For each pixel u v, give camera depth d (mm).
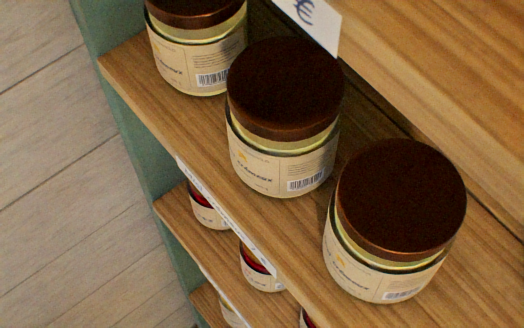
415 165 396
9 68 585
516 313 457
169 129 531
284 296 773
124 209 921
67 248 891
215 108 541
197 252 800
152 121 535
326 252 446
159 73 559
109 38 561
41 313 978
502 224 494
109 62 565
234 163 486
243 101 418
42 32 581
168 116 537
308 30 221
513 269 473
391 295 429
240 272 788
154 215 903
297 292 469
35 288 911
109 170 822
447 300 462
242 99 419
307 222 491
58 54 615
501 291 465
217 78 517
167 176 812
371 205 383
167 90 550
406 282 407
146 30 582
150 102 544
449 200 385
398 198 385
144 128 700
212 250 801
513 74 187
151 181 794
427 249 369
